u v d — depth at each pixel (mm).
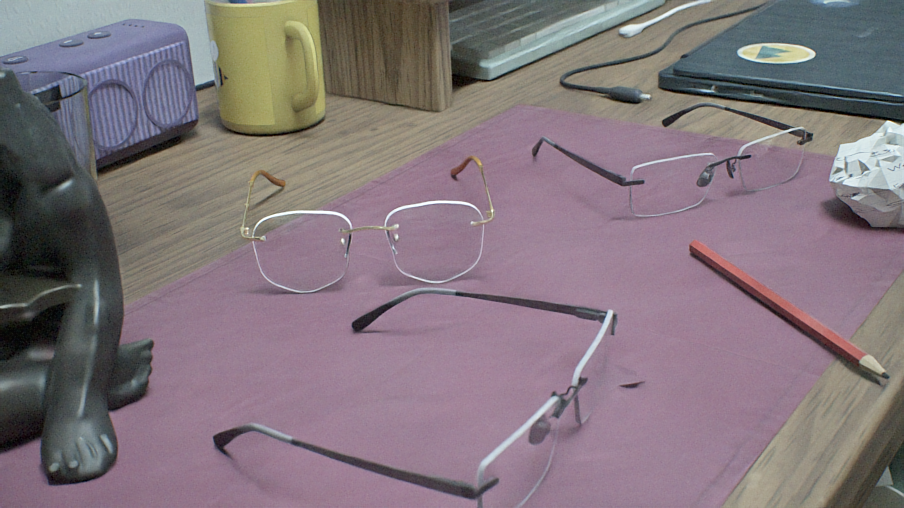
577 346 529
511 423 474
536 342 534
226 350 540
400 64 866
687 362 512
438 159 766
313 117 838
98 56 746
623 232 644
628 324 546
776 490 427
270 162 778
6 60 722
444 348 533
